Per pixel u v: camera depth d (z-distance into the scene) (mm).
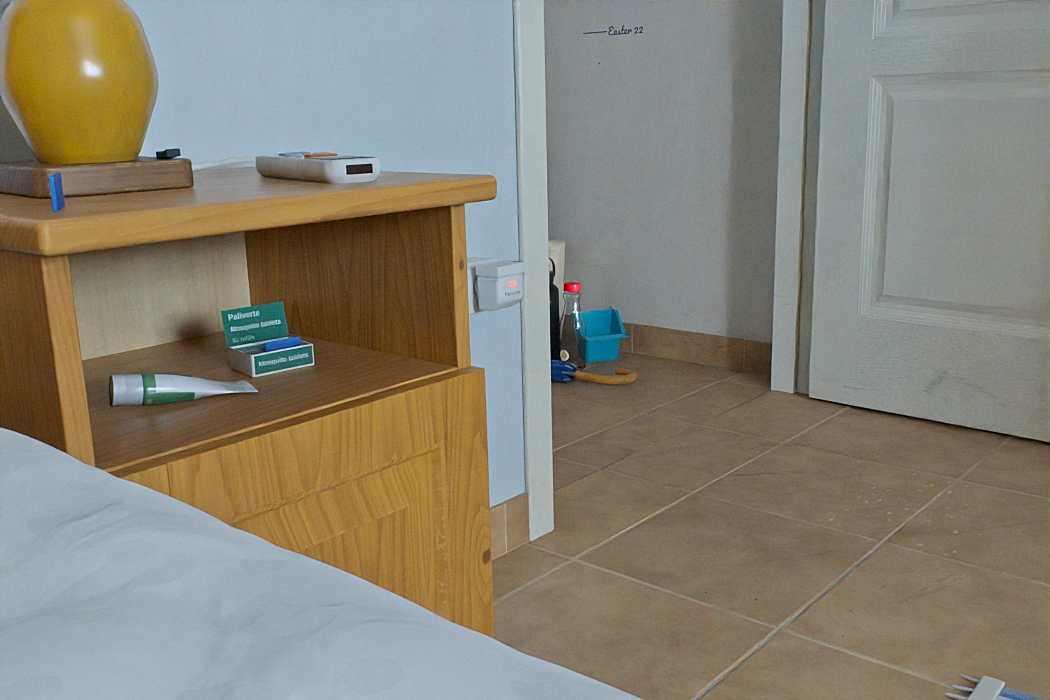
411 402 863
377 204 791
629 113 2628
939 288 2042
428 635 237
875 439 2019
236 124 1111
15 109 779
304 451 784
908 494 1738
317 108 1189
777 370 2358
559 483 1829
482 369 925
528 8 1419
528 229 1482
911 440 2008
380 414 838
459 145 1371
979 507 1676
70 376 656
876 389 2171
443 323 929
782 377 2353
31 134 787
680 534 1602
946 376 2063
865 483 1792
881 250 2113
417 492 889
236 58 1100
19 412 700
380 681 215
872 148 2083
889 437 2029
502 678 223
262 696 212
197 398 840
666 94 2546
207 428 766
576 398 2349
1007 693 1152
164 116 1047
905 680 1188
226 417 792
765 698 1160
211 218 684
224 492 734
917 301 2081
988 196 1945
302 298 1061
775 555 1520
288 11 1141
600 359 2675
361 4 1216
